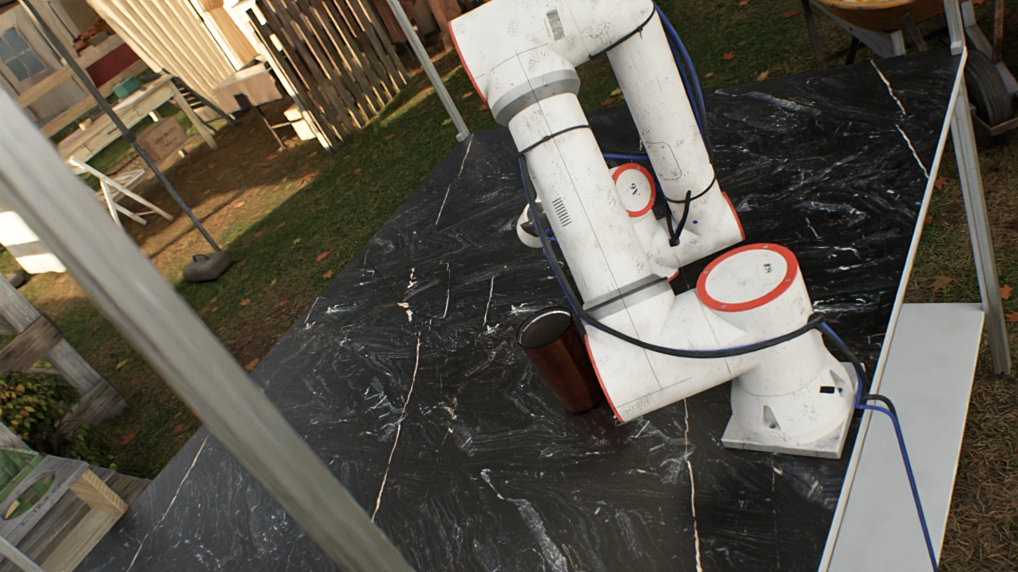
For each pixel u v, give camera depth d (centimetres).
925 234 251.3
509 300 156.1
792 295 89.7
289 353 179.4
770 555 90.5
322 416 153.7
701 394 114.5
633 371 93.5
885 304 112.1
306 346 178.4
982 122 251.8
